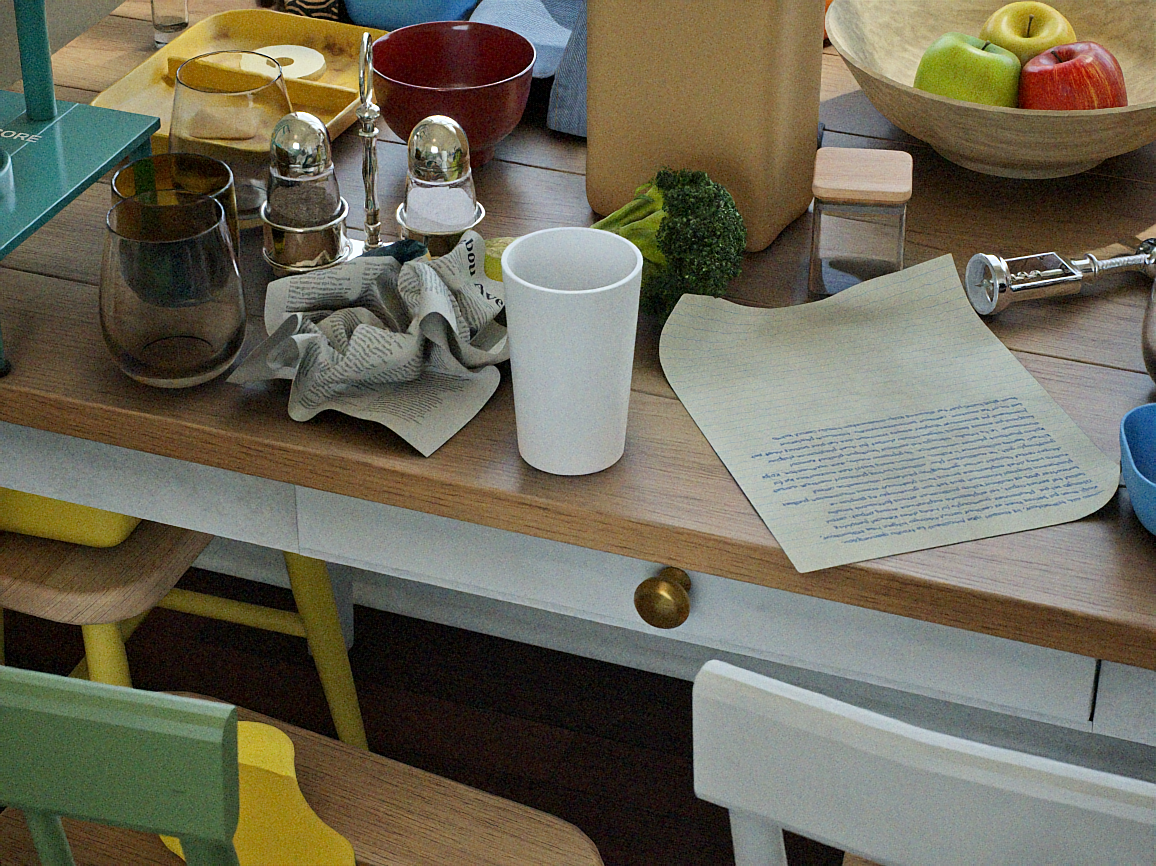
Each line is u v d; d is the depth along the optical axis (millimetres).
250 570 2737
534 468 1530
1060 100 1825
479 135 1827
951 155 1875
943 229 1788
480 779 2465
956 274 1695
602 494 1507
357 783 1755
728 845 2386
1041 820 1124
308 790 1749
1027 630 1427
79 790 1189
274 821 1636
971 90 1838
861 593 1455
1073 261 1700
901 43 1950
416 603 2682
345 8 2093
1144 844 1110
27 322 1675
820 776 1169
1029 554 1457
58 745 1177
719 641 1568
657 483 1517
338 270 1617
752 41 1676
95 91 1976
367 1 2027
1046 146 1778
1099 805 1109
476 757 2492
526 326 1474
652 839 2393
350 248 1732
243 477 1639
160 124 1743
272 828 1630
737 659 2577
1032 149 1783
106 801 1189
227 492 1650
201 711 1162
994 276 1662
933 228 1789
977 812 1135
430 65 1902
